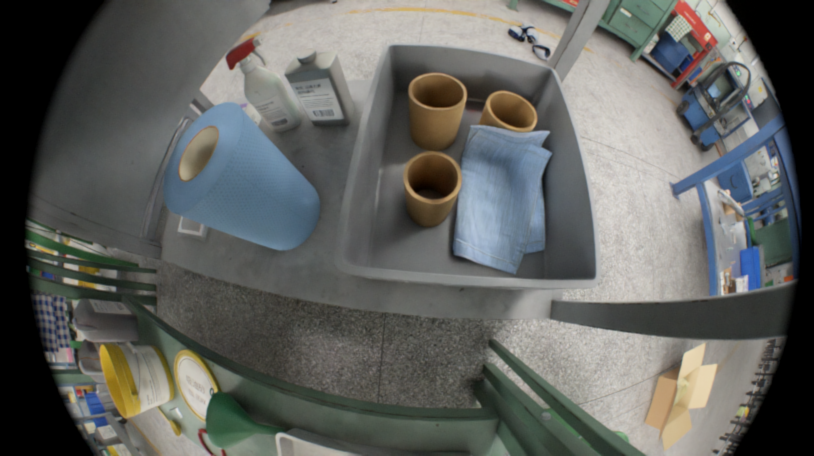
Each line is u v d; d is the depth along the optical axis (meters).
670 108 0.811
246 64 0.281
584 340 0.522
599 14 0.193
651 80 0.876
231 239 0.419
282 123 0.452
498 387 0.394
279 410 0.318
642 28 0.593
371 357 0.530
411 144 0.450
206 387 0.308
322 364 0.523
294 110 0.442
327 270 0.404
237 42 0.930
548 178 0.403
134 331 0.311
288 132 0.480
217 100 0.775
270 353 0.525
